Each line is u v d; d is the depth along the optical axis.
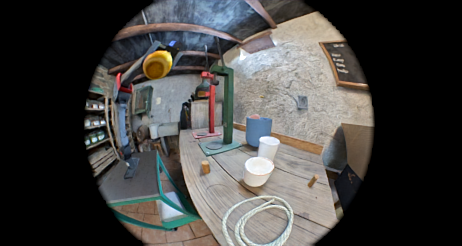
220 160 0.301
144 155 0.197
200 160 0.286
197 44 0.508
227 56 0.859
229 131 0.434
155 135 1.121
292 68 0.250
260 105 0.614
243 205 0.091
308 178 0.077
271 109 0.526
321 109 0.145
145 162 0.155
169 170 0.904
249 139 0.412
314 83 0.139
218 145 0.420
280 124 0.477
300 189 0.063
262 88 0.558
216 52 0.873
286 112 0.422
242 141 0.514
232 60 0.784
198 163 0.263
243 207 0.084
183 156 0.289
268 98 0.535
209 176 0.201
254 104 0.667
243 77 0.704
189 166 0.232
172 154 1.486
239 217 0.053
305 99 0.232
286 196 0.073
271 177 0.176
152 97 1.094
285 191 0.092
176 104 1.686
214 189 0.148
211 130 0.643
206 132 0.675
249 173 0.149
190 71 1.506
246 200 0.103
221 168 0.249
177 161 1.280
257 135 0.377
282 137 0.433
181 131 0.691
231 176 0.211
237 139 0.551
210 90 0.578
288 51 0.179
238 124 0.815
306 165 0.145
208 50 0.766
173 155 1.457
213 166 0.257
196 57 0.919
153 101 1.155
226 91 0.395
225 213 0.067
